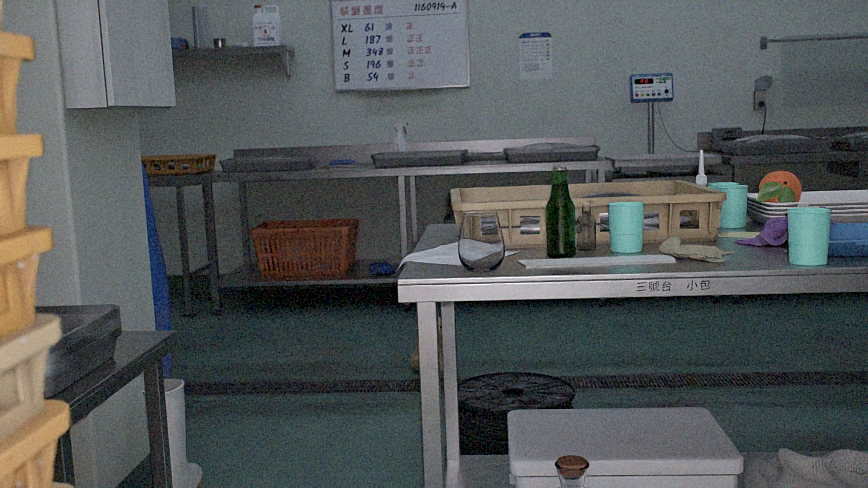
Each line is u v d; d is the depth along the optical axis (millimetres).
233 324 5034
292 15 5754
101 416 2453
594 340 4379
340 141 5851
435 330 1655
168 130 5920
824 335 4305
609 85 5680
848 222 2026
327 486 2764
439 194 5857
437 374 1667
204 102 5876
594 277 1589
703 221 1909
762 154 4997
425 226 5894
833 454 2204
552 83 5703
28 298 654
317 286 6004
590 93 5695
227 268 6030
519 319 4884
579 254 1809
